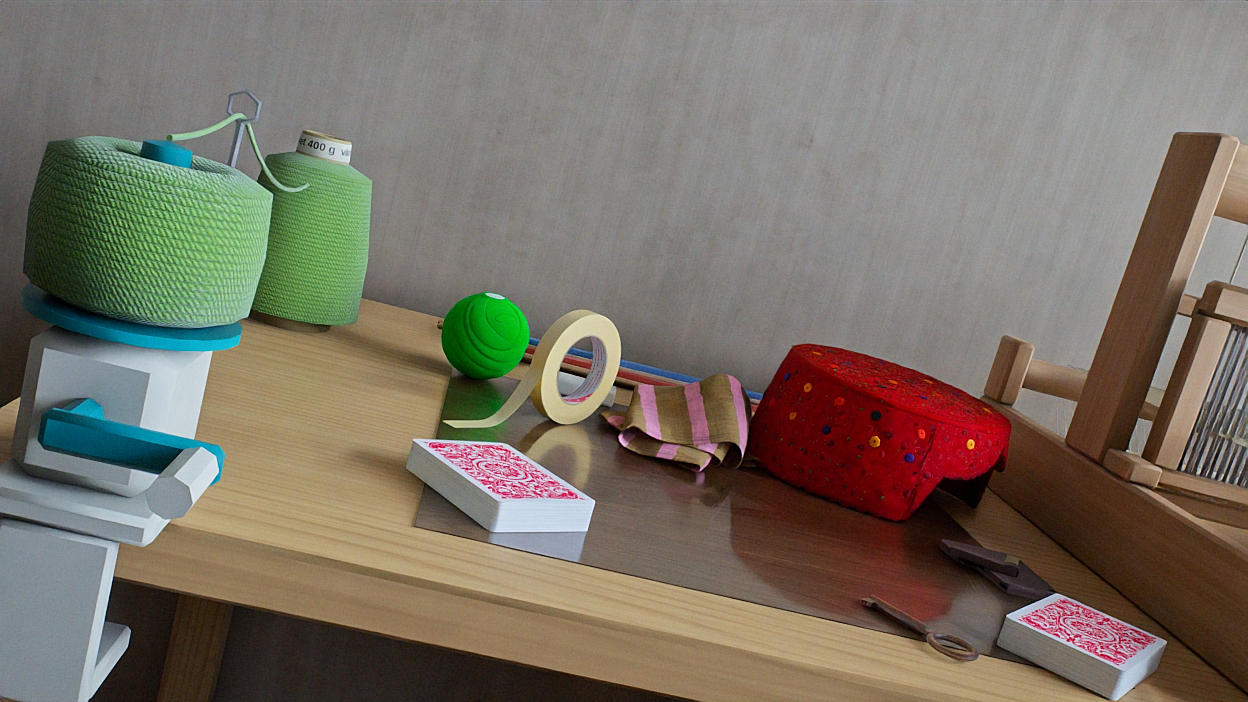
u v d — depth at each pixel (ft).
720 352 3.772
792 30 3.573
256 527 1.710
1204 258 3.828
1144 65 3.678
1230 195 2.727
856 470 2.698
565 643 1.719
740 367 3.787
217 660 3.646
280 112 3.511
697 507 2.394
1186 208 2.724
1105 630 2.127
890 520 2.696
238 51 3.465
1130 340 2.817
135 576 1.648
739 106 3.610
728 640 1.770
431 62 3.513
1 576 1.532
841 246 3.728
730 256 3.708
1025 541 2.867
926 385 2.891
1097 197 3.757
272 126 3.518
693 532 2.226
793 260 3.726
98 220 1.469
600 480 2.396
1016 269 3.788
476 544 1.876
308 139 2.920
